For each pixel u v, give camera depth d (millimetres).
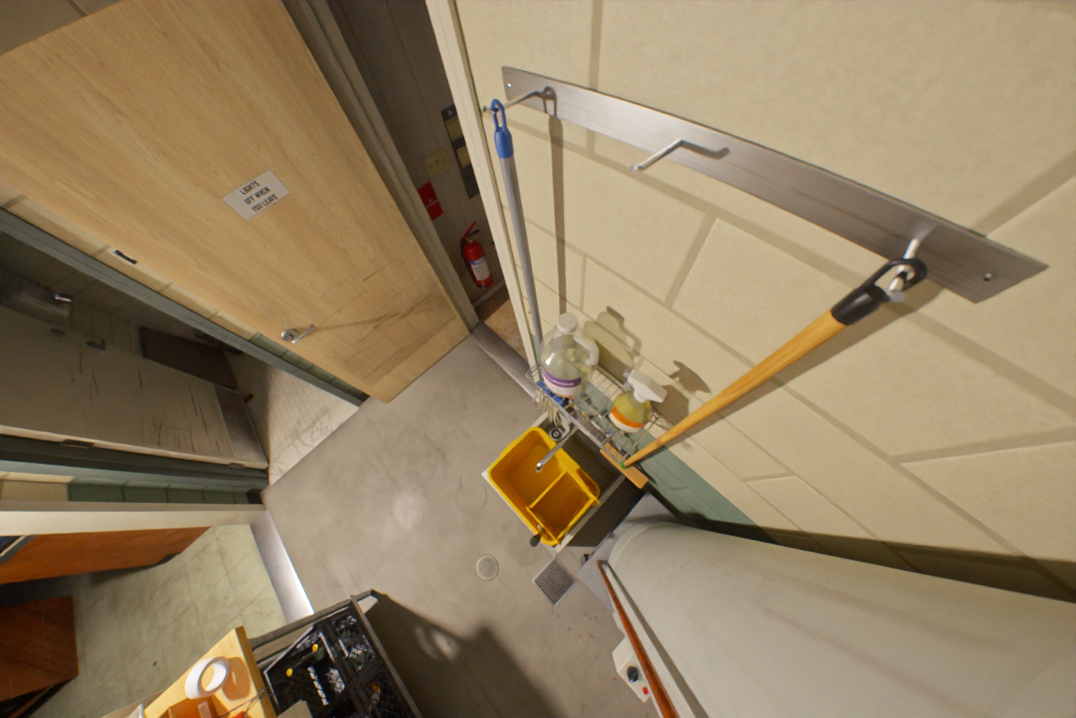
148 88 665
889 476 383
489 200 686
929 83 162
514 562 1723
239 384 2531
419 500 1937
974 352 232
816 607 311
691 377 602
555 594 1626
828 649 258
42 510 1025
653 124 309
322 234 1208
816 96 206
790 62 203
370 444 2146
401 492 1972
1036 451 236
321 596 1734
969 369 241
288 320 1334
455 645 1564
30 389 1142
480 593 1668
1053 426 217
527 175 541
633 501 1679
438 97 1326
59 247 794
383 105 1199
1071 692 133
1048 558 280
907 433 326
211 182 865
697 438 762
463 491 1935
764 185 271
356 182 1171
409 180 1360
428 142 1434
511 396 2190
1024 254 176
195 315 1172
